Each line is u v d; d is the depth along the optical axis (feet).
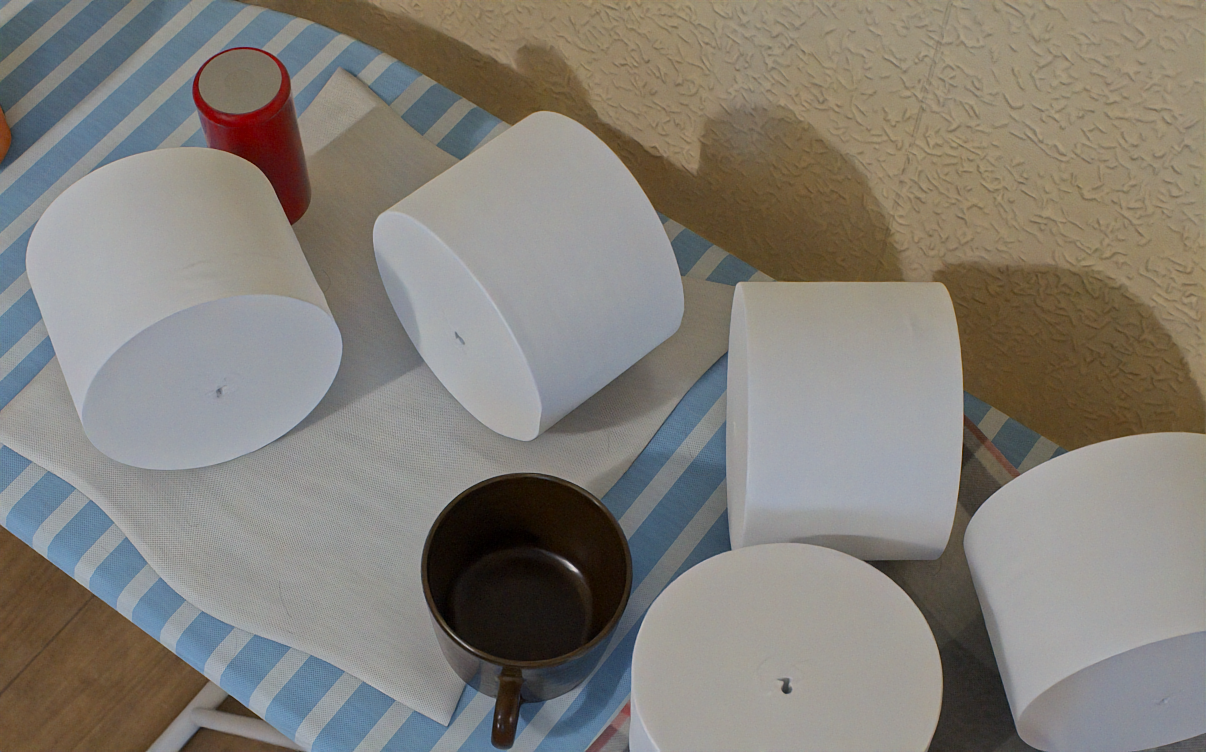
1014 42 2.722
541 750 2.737
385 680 2.784
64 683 5.958
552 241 2.653
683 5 3.143
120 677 5.965
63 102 3.341
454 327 2.808
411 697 2.769
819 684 2.418
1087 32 2.618
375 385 3.041
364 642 2.816
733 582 2.501
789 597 2.486
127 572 2.887
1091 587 2.407
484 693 2.764
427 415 3.012
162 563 2.888
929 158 3.036
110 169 2.712
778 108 3.189
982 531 2.589
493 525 2.791
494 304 2.620
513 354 2.677
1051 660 2.431
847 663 2.432
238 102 2.828
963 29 2.768
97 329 2.636
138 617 2.866
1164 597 2.360
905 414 2.521
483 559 2.840
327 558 2.890
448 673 2.792
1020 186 2.947
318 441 2.992
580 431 2.992
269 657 2.814
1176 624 2.340
